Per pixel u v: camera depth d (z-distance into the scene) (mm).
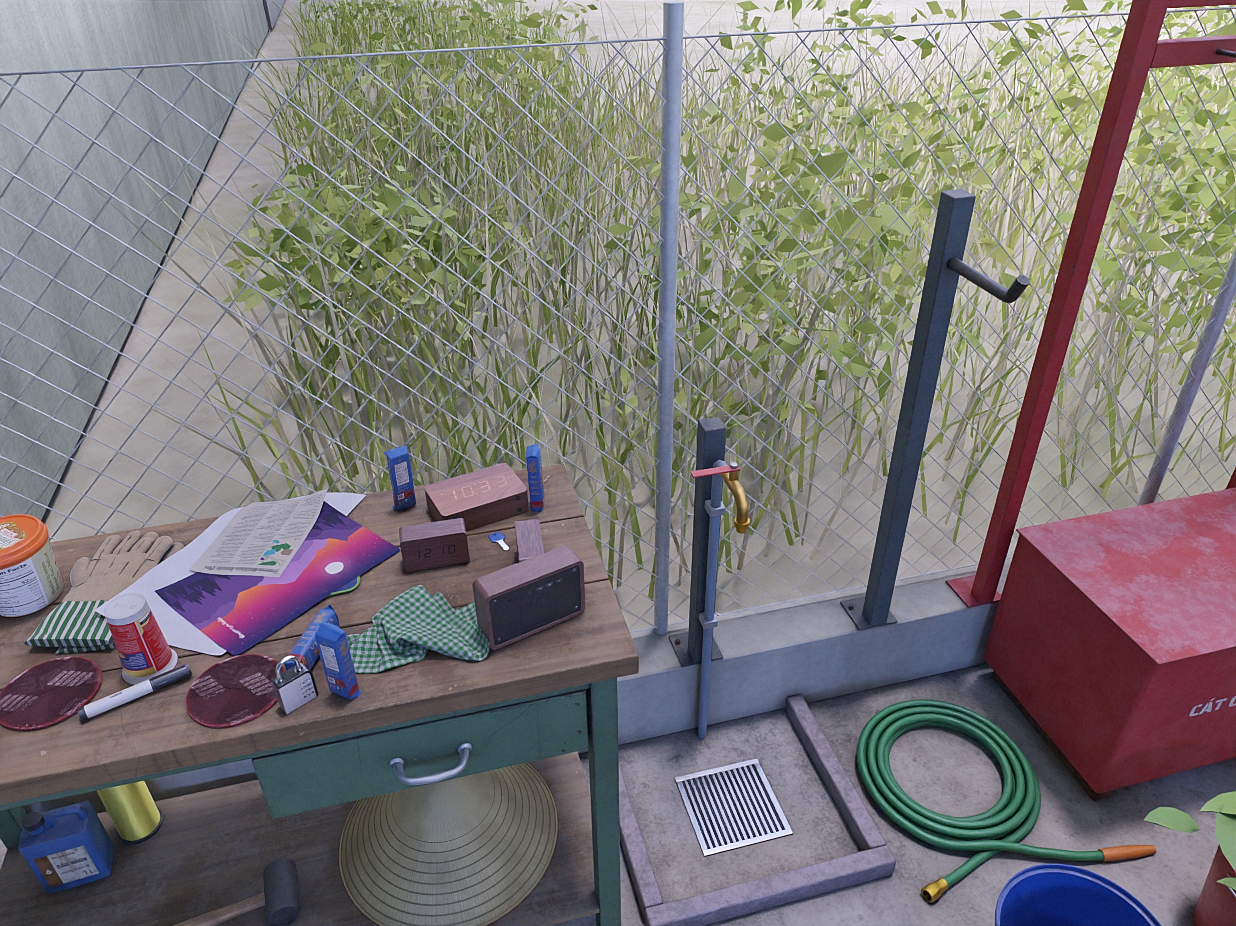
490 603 1185
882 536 1978
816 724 2082
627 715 2046
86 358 3501
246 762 1822
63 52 3785
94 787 1135
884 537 1970
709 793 1982
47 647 1248
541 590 1224
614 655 1221
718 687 2076
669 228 1561
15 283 2958
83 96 3960
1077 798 1964
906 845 1874
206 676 1191
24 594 1283
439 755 1264
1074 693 1920
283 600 1315
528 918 1563
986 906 1761
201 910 1583
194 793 1787
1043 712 2033
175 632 1266
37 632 1242
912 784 2000
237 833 1711
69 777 1080
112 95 4409
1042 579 1966
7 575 1254
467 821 1592
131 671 1181
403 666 1209
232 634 1260
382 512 1504
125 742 1108
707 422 1700
